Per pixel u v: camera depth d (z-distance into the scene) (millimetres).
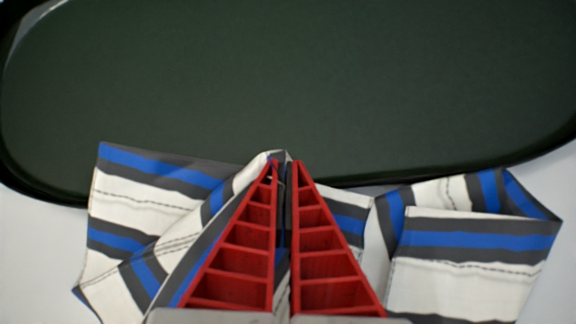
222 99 235
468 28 237
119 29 252
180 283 181
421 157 218
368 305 120
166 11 253
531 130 218
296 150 223
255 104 232
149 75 242
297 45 241
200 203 200
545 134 217
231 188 178
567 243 205
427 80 230
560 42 231
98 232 207
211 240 180
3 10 245
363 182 199
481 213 188
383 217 204
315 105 230
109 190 200
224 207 175
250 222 149
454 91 227
